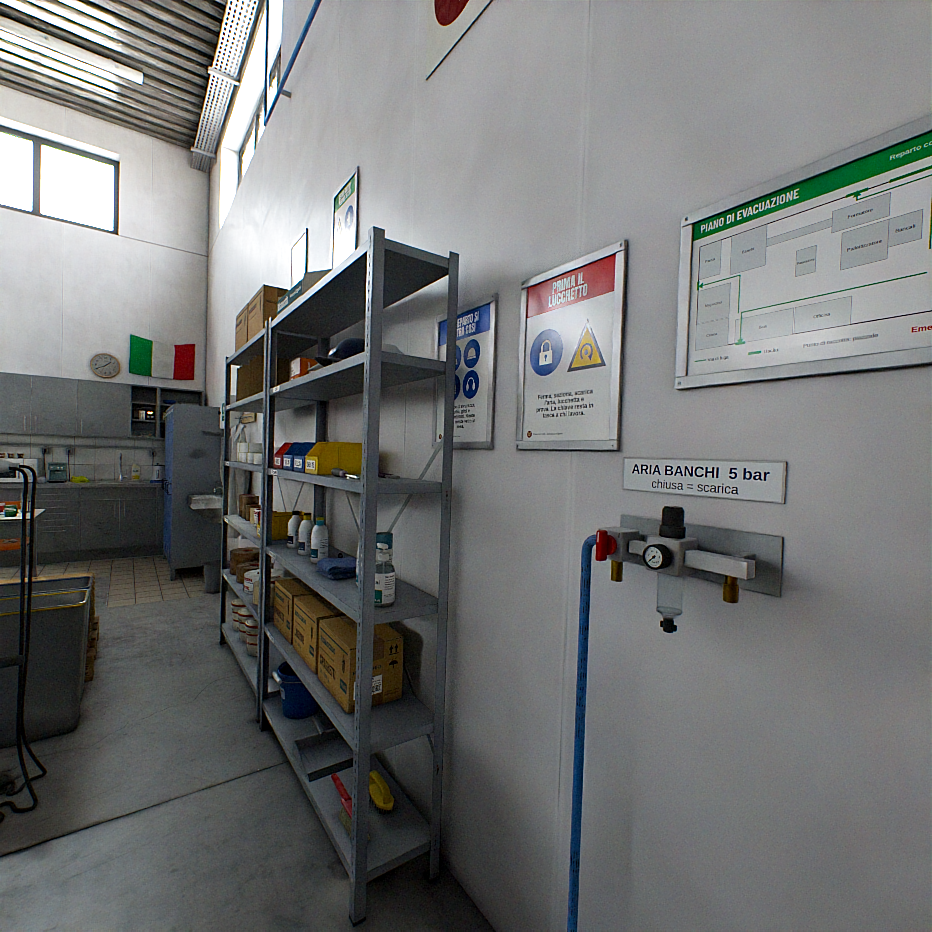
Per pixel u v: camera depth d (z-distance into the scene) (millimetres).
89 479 5972
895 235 680
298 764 1881
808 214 767
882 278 691
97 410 5730
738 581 849
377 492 1378
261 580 2388
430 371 1506
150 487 5856
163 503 5940
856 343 714
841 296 730
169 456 5219
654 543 872
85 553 5569
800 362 769
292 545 2294
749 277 839
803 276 772
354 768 1395
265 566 2315
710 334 894
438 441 1666
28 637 1911
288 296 2078
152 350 6263
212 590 4512
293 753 1949
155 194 6256
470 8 1543
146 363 6242
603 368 1093
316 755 1935
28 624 1910
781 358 796
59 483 5418
